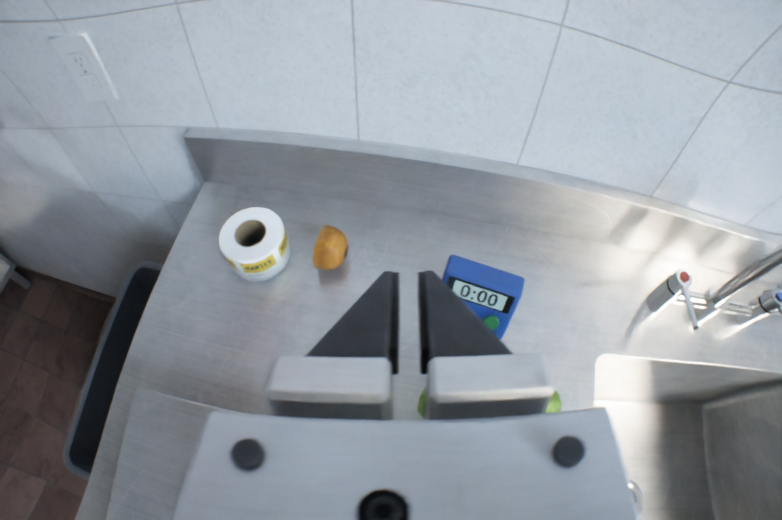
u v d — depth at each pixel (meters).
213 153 0.535
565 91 0.370
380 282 0.120
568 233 0.538
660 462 0.570
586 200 0.473
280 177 0.558
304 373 0.082
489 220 0.553
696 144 0.363
